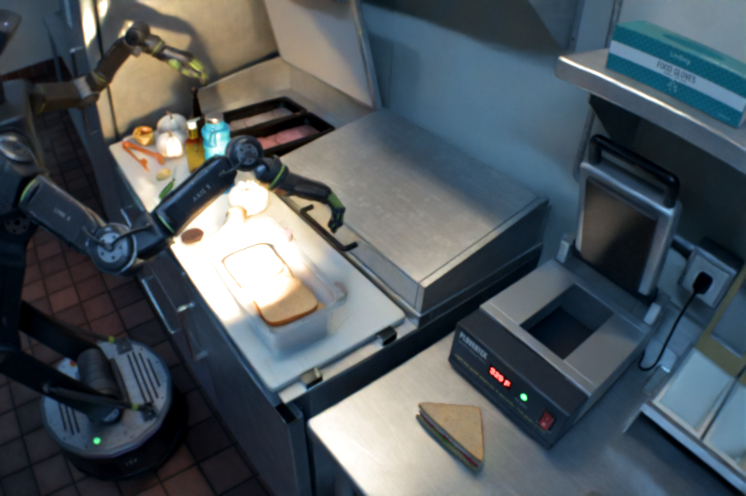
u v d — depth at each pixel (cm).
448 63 135.2
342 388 100.7
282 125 174.1
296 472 109.5
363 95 153.2
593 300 101.6
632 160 72.7
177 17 160.1
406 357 111.3
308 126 179.0
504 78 122.2
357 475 80.2
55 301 223.0
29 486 147.5
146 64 162.1
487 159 137.2
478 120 134.5
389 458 83.1
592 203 85.0
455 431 82.4
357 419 89.0
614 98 70.3
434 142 137.0
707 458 72.1
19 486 146.3
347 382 100.7
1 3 401.2
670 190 69.4
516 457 83.6
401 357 109.8
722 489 75.1
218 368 133.4
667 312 102.1
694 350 90.8
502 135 129.8
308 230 128.4
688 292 100.5
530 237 121.6
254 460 149.8
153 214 86.4
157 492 156.5
